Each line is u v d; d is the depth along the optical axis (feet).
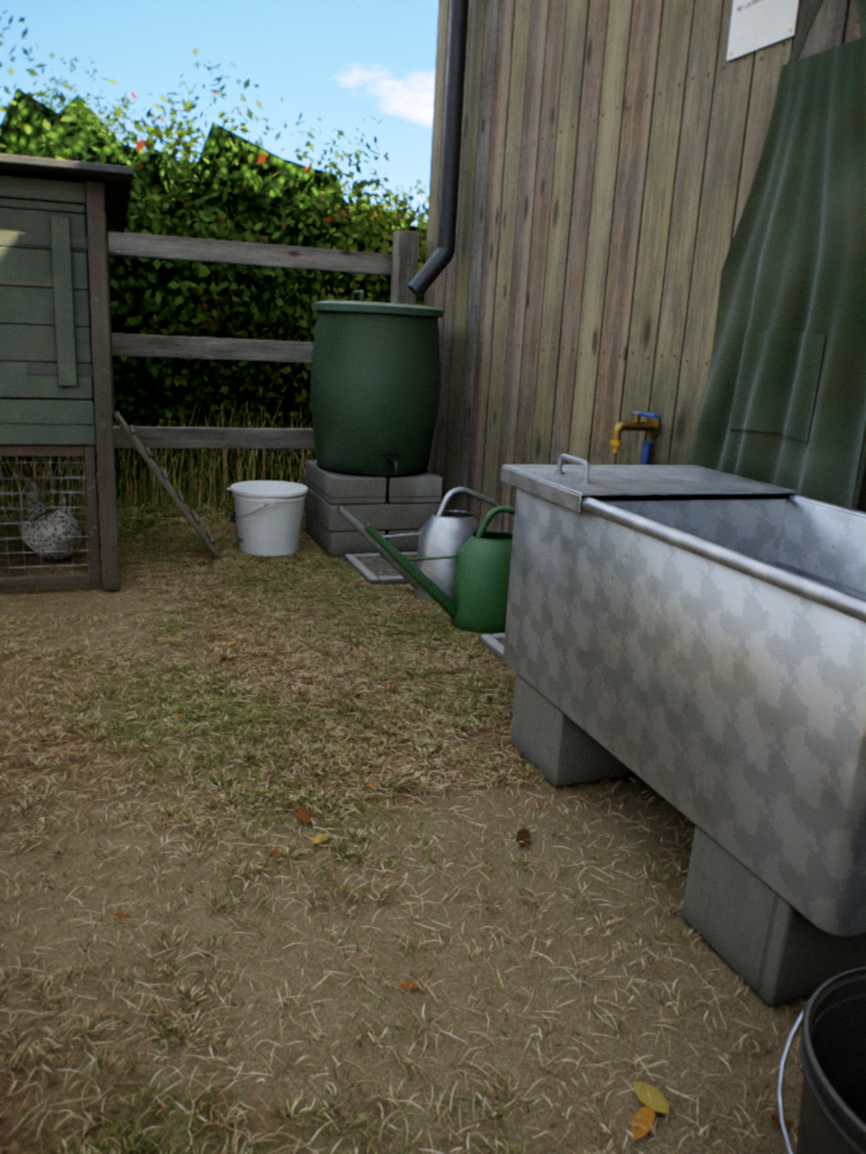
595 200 8.040
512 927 4.162
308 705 6.425
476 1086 3.252
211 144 13.754
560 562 5.204
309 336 13.992
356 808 5.132
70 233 7.909
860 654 3.139
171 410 13.657
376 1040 3.442
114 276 12.684
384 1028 3.506
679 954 4.032
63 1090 3.121
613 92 7.669
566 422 8.756
